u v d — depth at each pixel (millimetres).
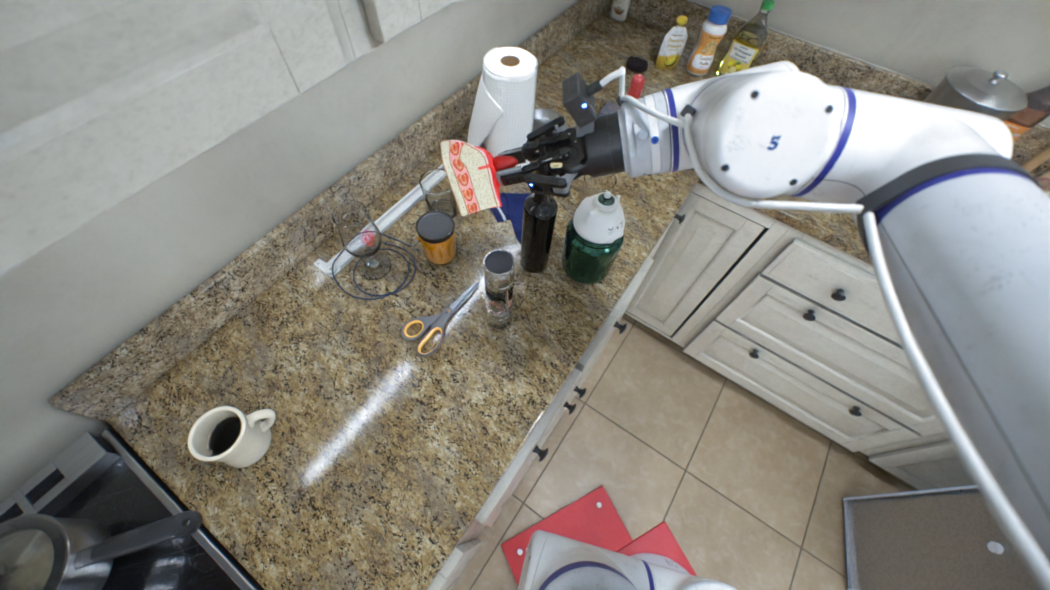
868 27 1162
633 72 1317
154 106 289
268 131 703
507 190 1031
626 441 1618
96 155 276
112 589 599
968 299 236
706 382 1756
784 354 1371
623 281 906
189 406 731
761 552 1442
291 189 802
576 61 1335
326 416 732
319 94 746
